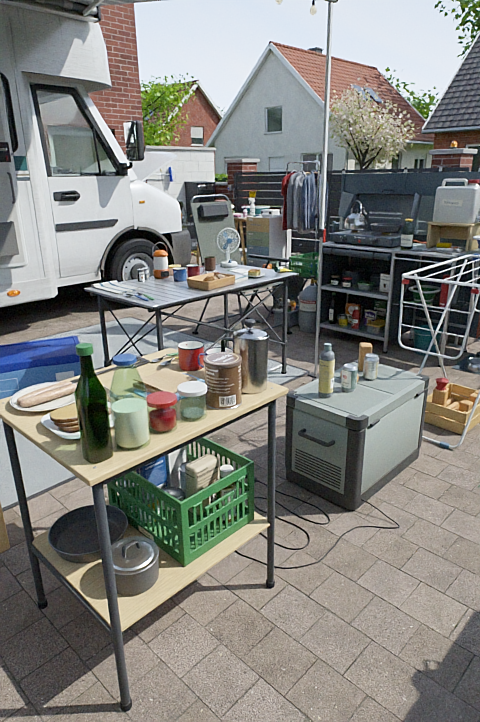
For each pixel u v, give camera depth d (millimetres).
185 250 5835
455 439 2683
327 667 1458
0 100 3815
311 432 2153
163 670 1458
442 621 1600
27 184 4252
